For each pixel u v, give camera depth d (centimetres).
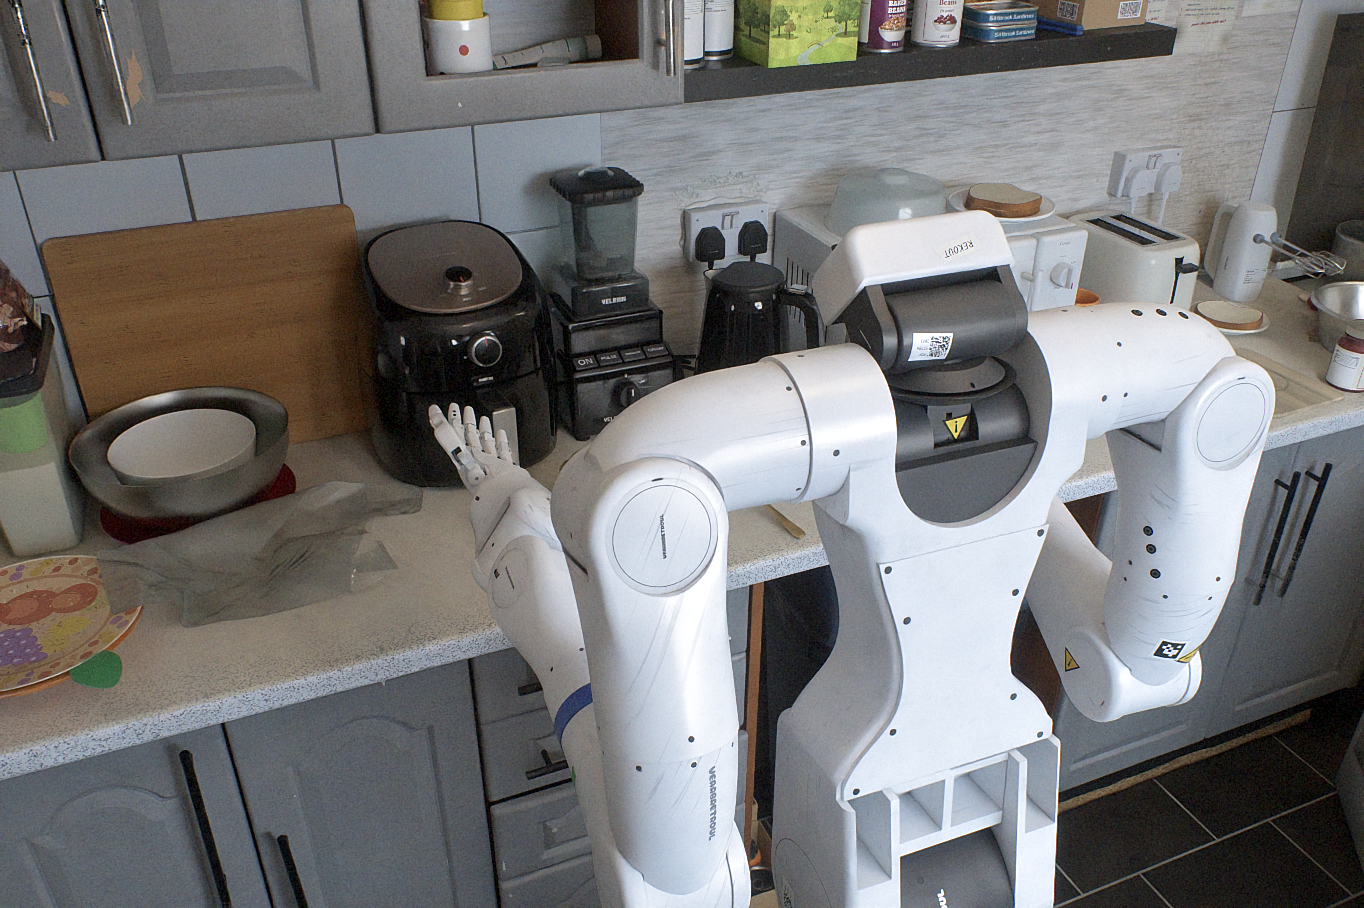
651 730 70.7
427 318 154.4
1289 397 191.7
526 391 163.2
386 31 129.9
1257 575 208.6
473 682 148.2
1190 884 217.0
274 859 147.5
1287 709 249.8
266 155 160.6
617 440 71.7
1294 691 233.8
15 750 122.0
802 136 193.7
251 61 126.0
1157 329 82.6
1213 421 85.4
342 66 129.8
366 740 144.3
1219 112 228.4
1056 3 186.0
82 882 137.4
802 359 75.4
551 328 167.1
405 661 136.3
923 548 79.6
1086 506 186.2
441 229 168.5
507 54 163.5
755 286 171.5
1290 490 192.9
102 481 157.9
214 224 160.6
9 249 153.4
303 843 148.2
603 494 68.8
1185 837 226.8
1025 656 210.1
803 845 94.5
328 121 132.0
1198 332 84.0
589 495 70.4
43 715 126.3
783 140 192.6
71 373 164.2
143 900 142.3
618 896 76.3
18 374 139.8
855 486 75.4
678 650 70.4
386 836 153.4
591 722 87.1
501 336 157.8
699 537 71.1
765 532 157.8
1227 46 220.9
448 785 153.4
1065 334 80.1
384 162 167.5
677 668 70.4
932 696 85.4
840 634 91.3
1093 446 178.8
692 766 71.4
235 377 170.6
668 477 69.6
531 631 95.6
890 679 84.7
